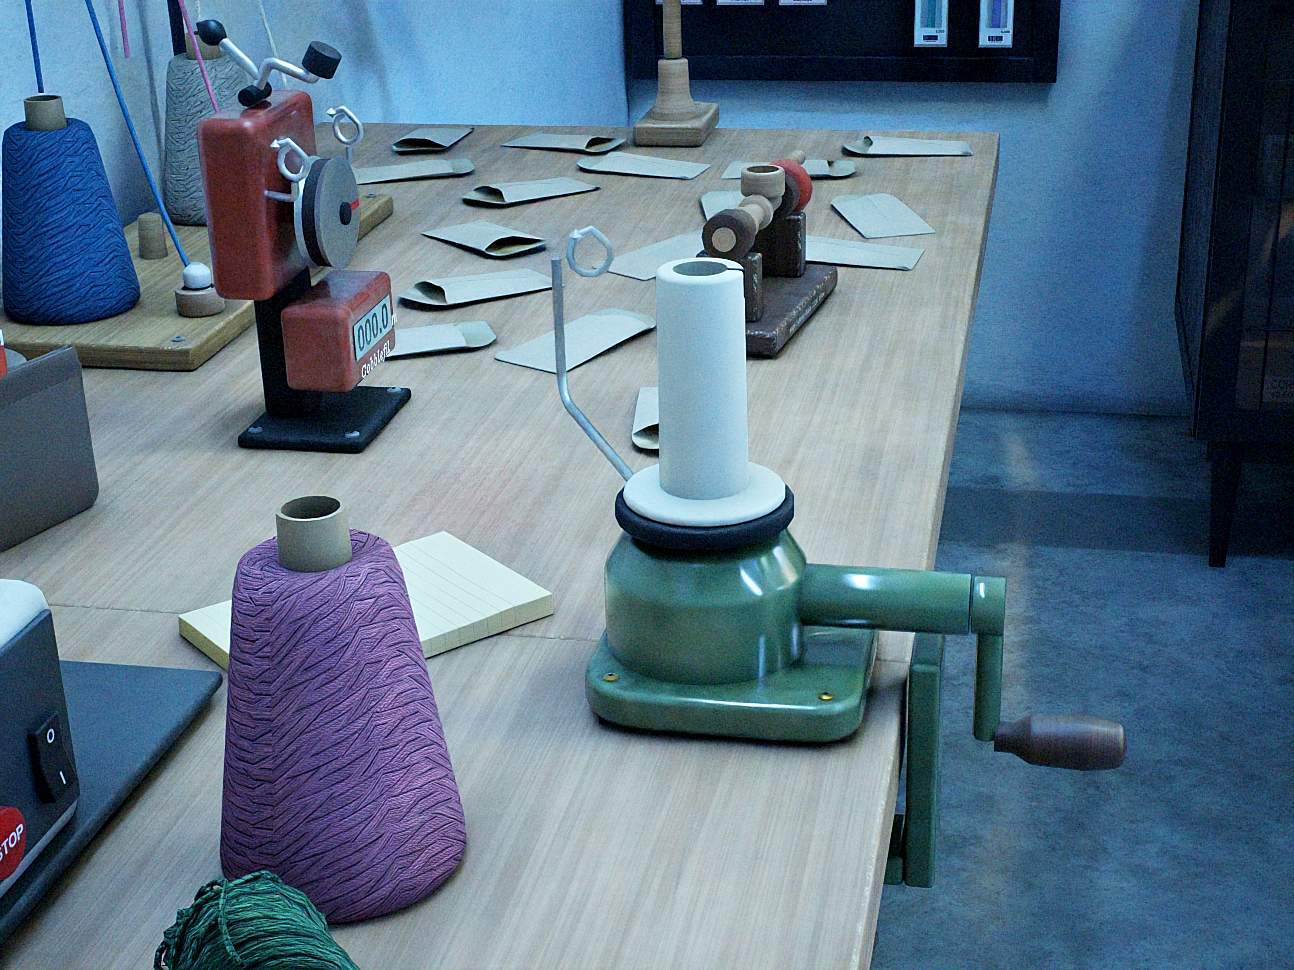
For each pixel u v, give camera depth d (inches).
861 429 46.84
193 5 70.05
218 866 30.17
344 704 27.71
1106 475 132.32
